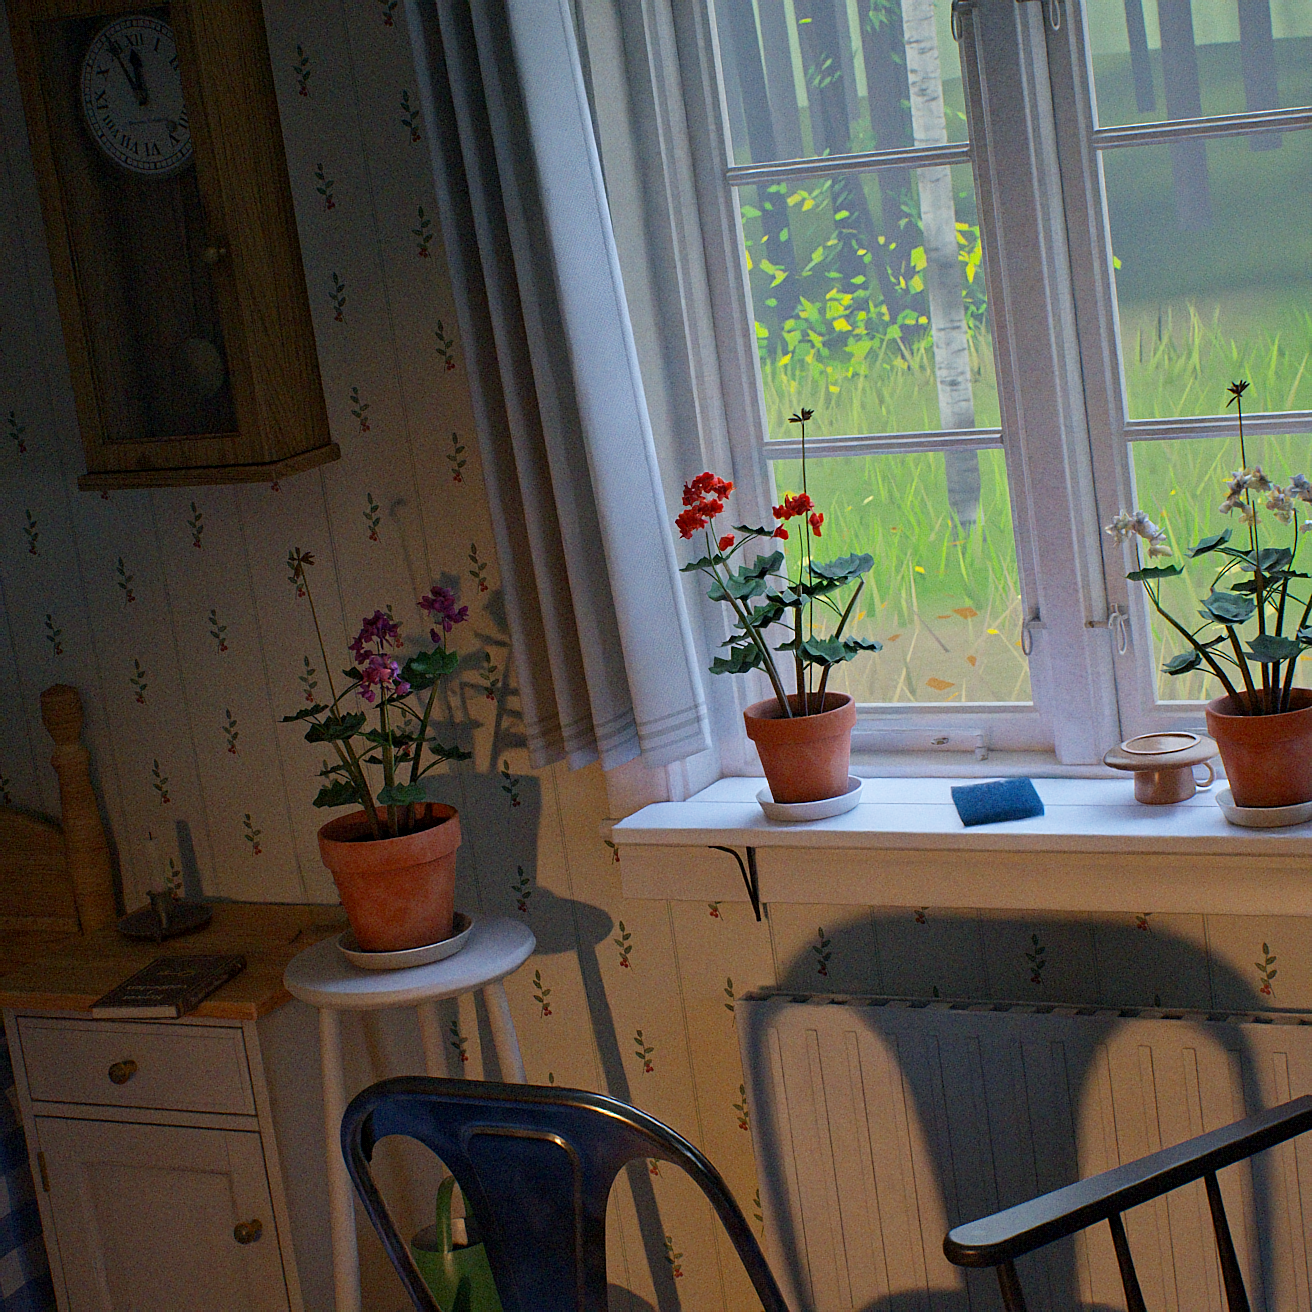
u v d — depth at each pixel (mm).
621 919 3807
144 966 3840
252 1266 3761
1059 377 3465
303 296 3788
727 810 3631
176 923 3992
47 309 3994
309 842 4007
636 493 3564
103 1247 3882
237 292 3681
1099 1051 3454
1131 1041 3434
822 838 3498
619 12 3595
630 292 3609
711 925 3747
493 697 3815
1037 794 3471
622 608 3569
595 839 3796
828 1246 3691
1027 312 3457
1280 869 3366
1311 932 3383
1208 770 3485
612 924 3815
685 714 3630
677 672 3619
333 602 3894
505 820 3852
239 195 3682
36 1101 3866
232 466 3748
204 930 3958
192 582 3992
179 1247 3811
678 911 3765
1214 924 3435
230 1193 3759
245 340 3693
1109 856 3462
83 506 4046
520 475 3570
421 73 3480
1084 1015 3459
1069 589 3516
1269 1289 3429
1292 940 3396
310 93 3724
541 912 3861
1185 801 3410
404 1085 2745
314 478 3861
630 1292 3941
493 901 3892
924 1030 3555
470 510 3764
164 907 3969
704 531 3715
